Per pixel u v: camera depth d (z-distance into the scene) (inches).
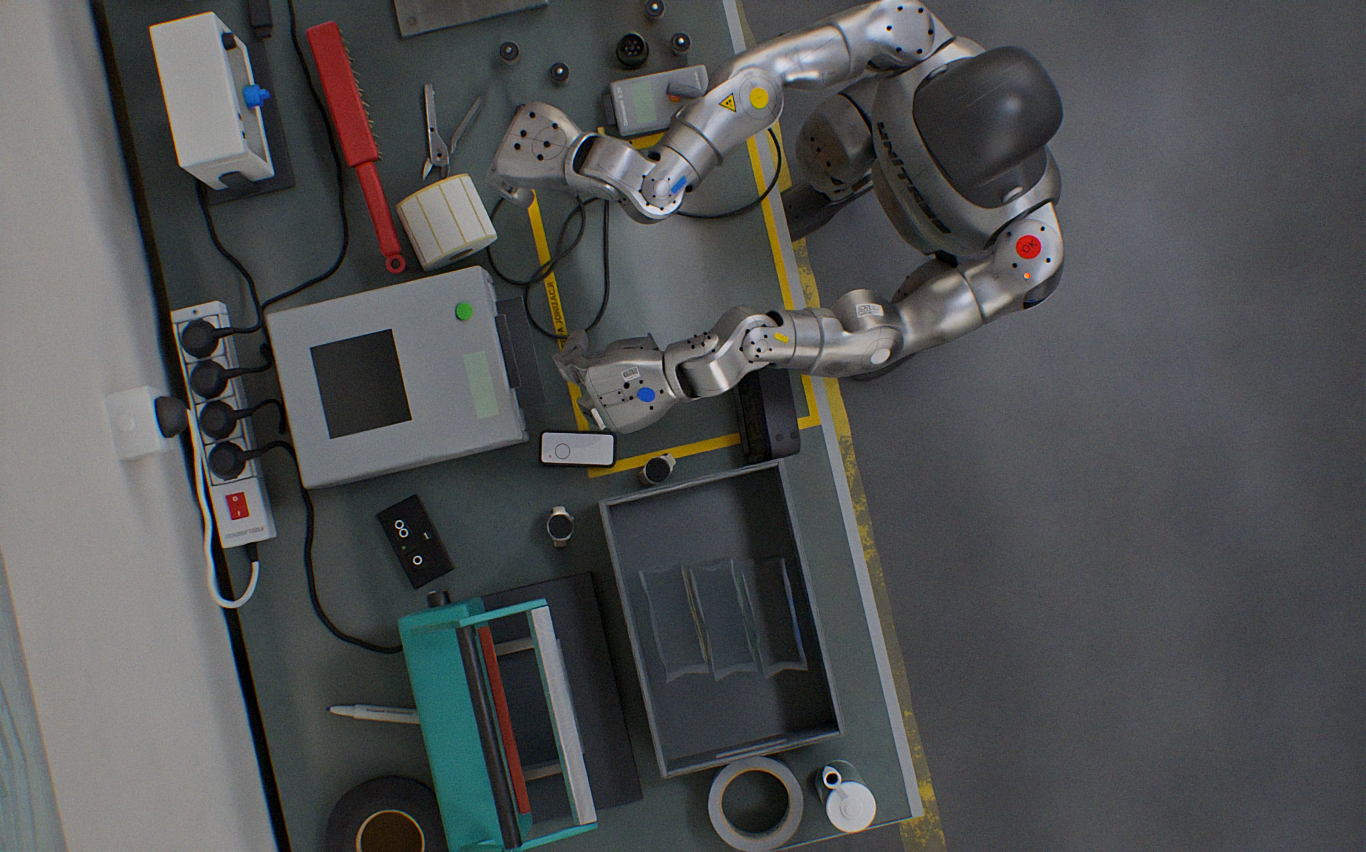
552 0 105.97
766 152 105.71
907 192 98.33
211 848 93.20
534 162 92.28
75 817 75.57
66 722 77.06
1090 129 139.83
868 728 104.85
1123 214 139.66
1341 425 139.24
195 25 97.00
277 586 105.04
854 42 94.29
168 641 94.05
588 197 105.66
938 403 139.25
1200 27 140.06
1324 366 139.36
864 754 104.81
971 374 139.31
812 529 105.15
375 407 99.70
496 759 91.19
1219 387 139.30
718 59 105.89
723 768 103.18
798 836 104.68
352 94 103.40
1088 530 139.00
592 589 104.19
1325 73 139.97
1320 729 138.60
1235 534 139.00
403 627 96.74
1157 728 138.60
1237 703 138.65
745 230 105.62
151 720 88.37
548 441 104.70
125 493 92.53
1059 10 140.08
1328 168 139.77
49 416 83.74
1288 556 138.96
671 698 104.41
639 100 104.85
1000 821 138.39
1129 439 139.19
